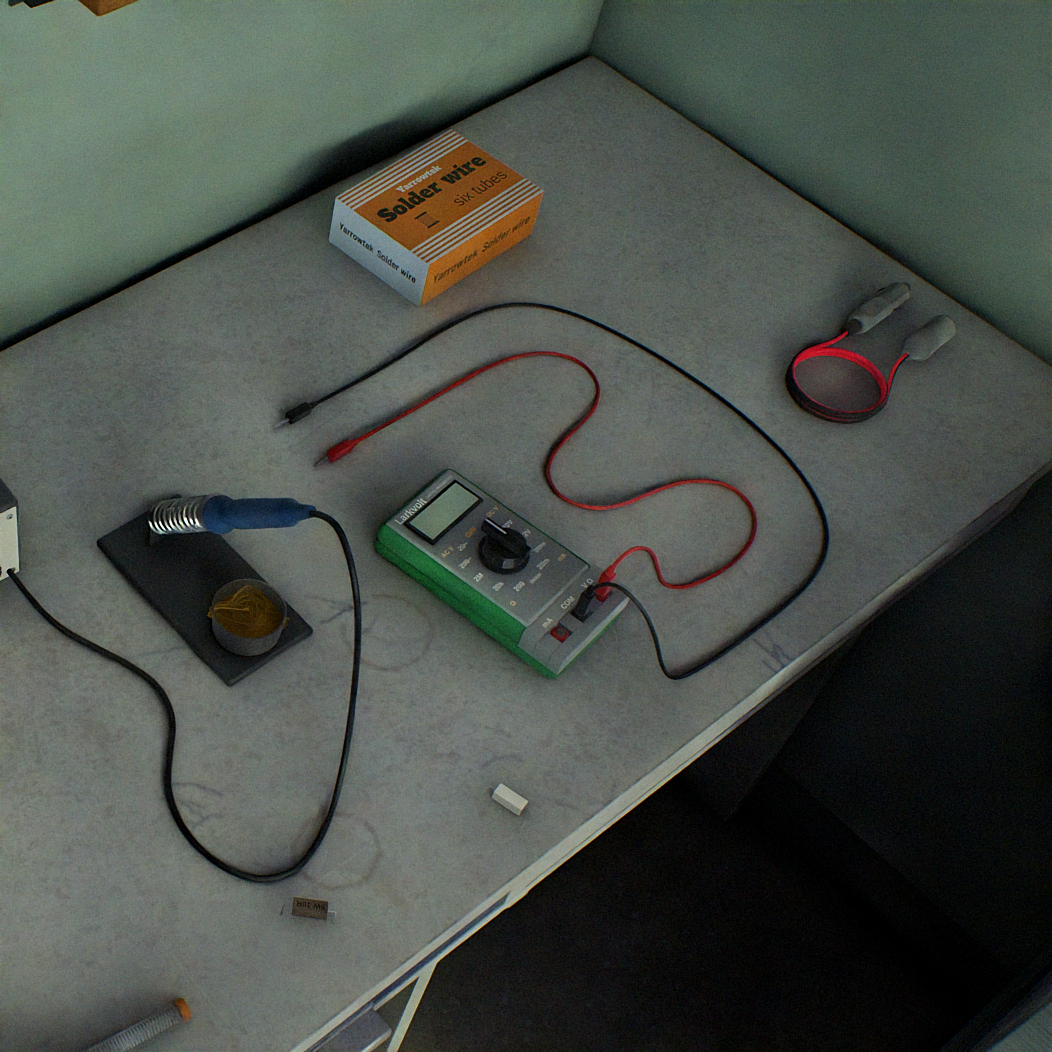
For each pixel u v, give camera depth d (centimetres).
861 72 138.7
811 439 129.7
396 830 106.7
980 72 130.1
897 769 175.9
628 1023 182.9
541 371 133.1
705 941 189.4
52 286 133.0
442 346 134.4
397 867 105.1
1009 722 160.1
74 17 114.2
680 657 116.1
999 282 137.8
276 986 99.8
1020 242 134.4
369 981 100.2
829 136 144.4
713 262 142.1
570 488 125.5
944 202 138.3
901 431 130.6
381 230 135.5
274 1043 97.6
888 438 130.1
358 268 139.8
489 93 155.7
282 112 137.0
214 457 125.9
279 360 132.6
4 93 114.9
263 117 135.8
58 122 120.4
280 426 128.2
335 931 102.2
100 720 110.9
